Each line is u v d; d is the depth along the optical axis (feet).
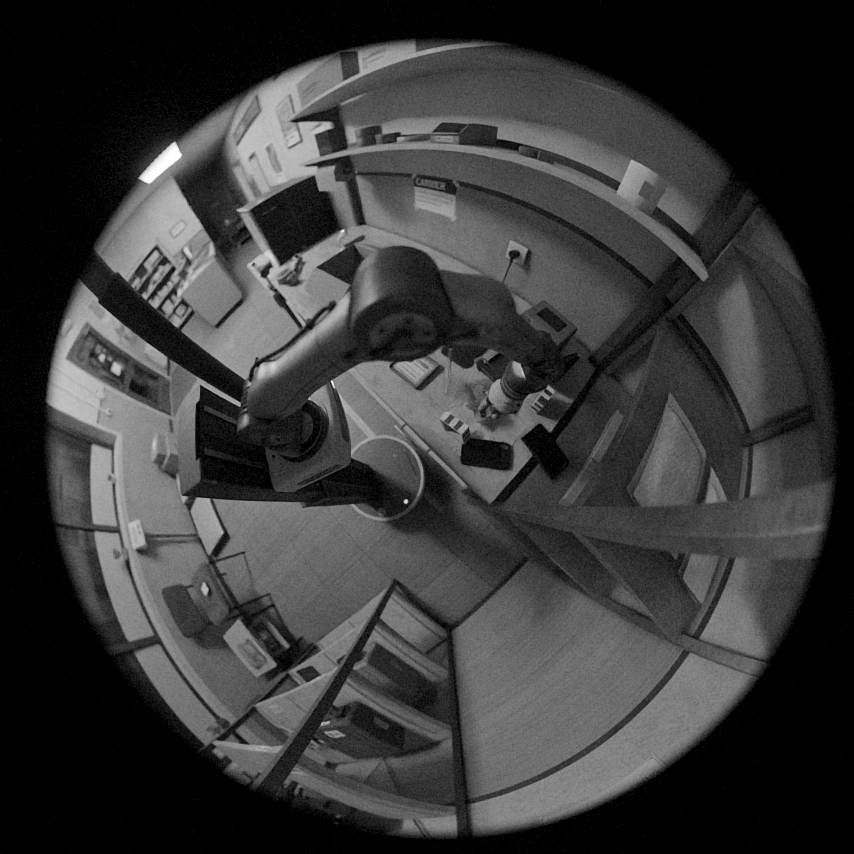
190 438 0.721
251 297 6.873
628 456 0.956
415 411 2.329
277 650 3.197
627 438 0.981
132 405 2.918
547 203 1.359
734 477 0.893
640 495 0.848
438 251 3.106
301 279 2.979
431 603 4.297
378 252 0.489
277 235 3.073
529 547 3.126
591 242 1.420
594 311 2.076
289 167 2.259
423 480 4.235
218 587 2.769
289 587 4.236
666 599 0.719
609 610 1.636
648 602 0.734
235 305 6.544
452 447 2.234
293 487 1.369
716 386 1.130
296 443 1.247
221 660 1.793
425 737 1.092
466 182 1.639
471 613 4.072
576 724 0.602
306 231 3.569
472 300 0.554
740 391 0.872
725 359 0.920
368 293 0.454
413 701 2.167
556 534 2.019
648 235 0.880
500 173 1.307
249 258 8.184
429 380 2.418
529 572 3.865
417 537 4.690
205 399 0.836
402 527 4.741
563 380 2.445
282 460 1.293
